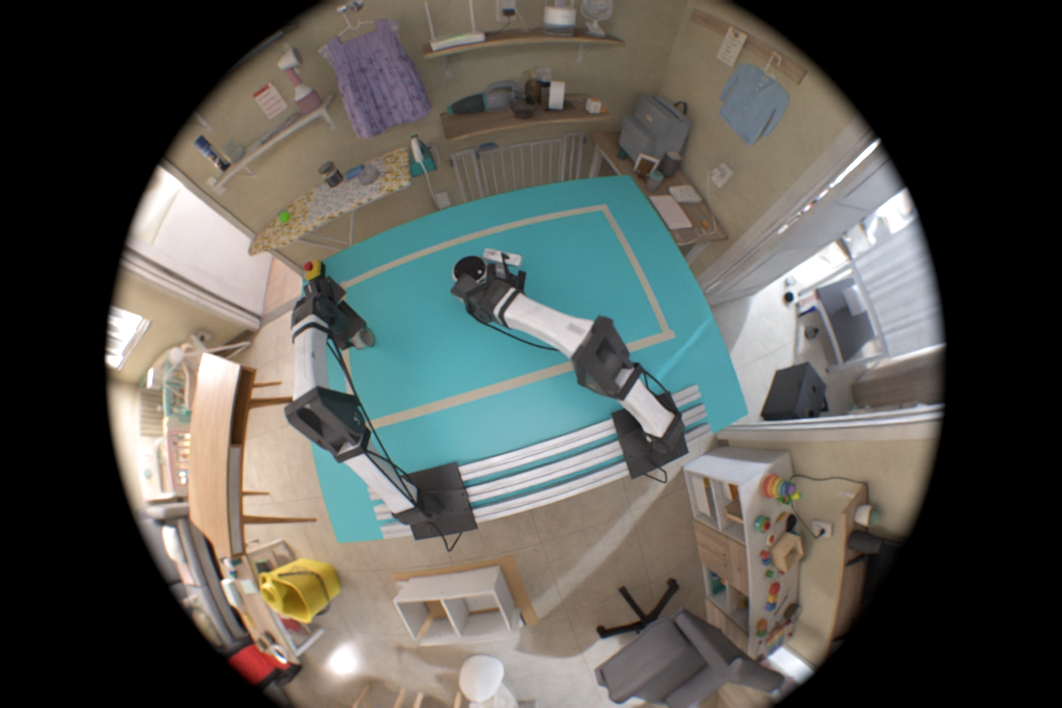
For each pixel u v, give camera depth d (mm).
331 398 369
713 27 365
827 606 481
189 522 1051
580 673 1158
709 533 1172
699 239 991
